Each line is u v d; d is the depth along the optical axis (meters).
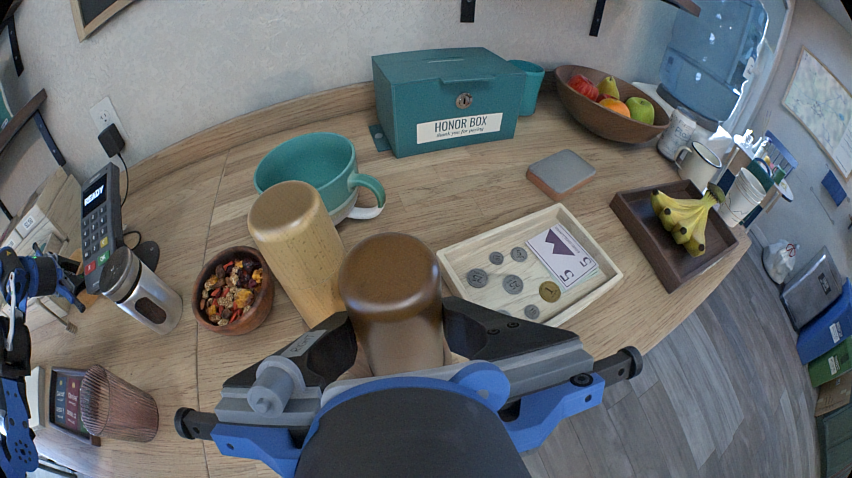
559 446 0.889
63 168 0.277
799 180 0.937
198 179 0.442
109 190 0.237
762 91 0.947
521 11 0.478
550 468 0.838
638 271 0.327
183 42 0.303
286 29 0.381
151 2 0.207
